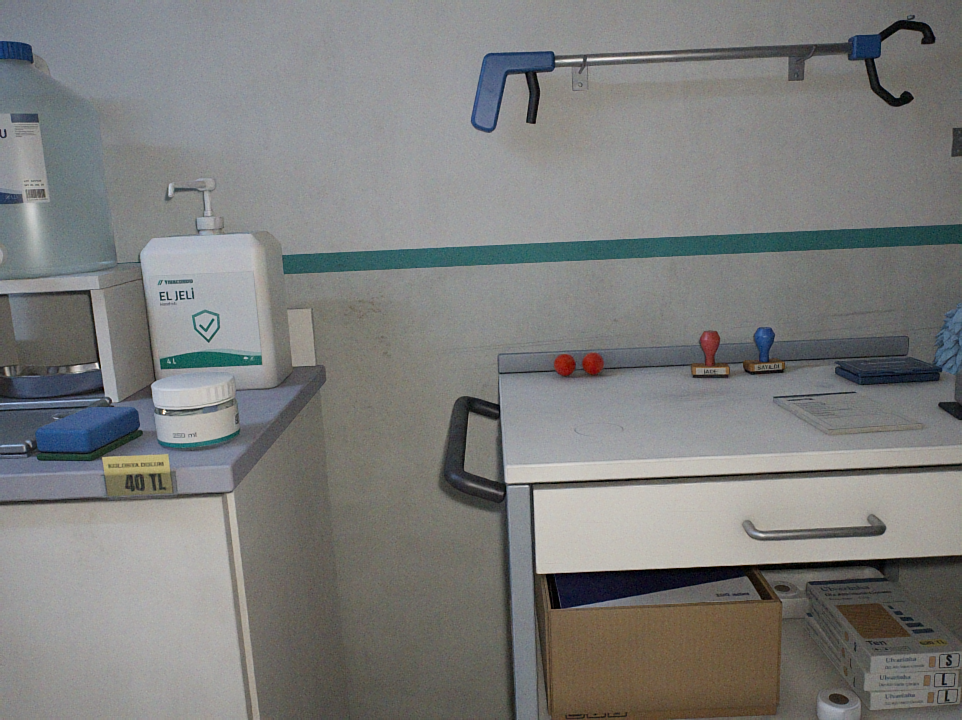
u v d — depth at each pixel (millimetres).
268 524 986
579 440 915
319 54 1231
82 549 853
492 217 1278
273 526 1007
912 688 996
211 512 845
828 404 988
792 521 855
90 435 852
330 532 1340
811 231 1280
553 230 1281
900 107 1243
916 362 1129
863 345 1253
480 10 1218
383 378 1329
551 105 1244
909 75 1234
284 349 1198
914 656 987
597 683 988
